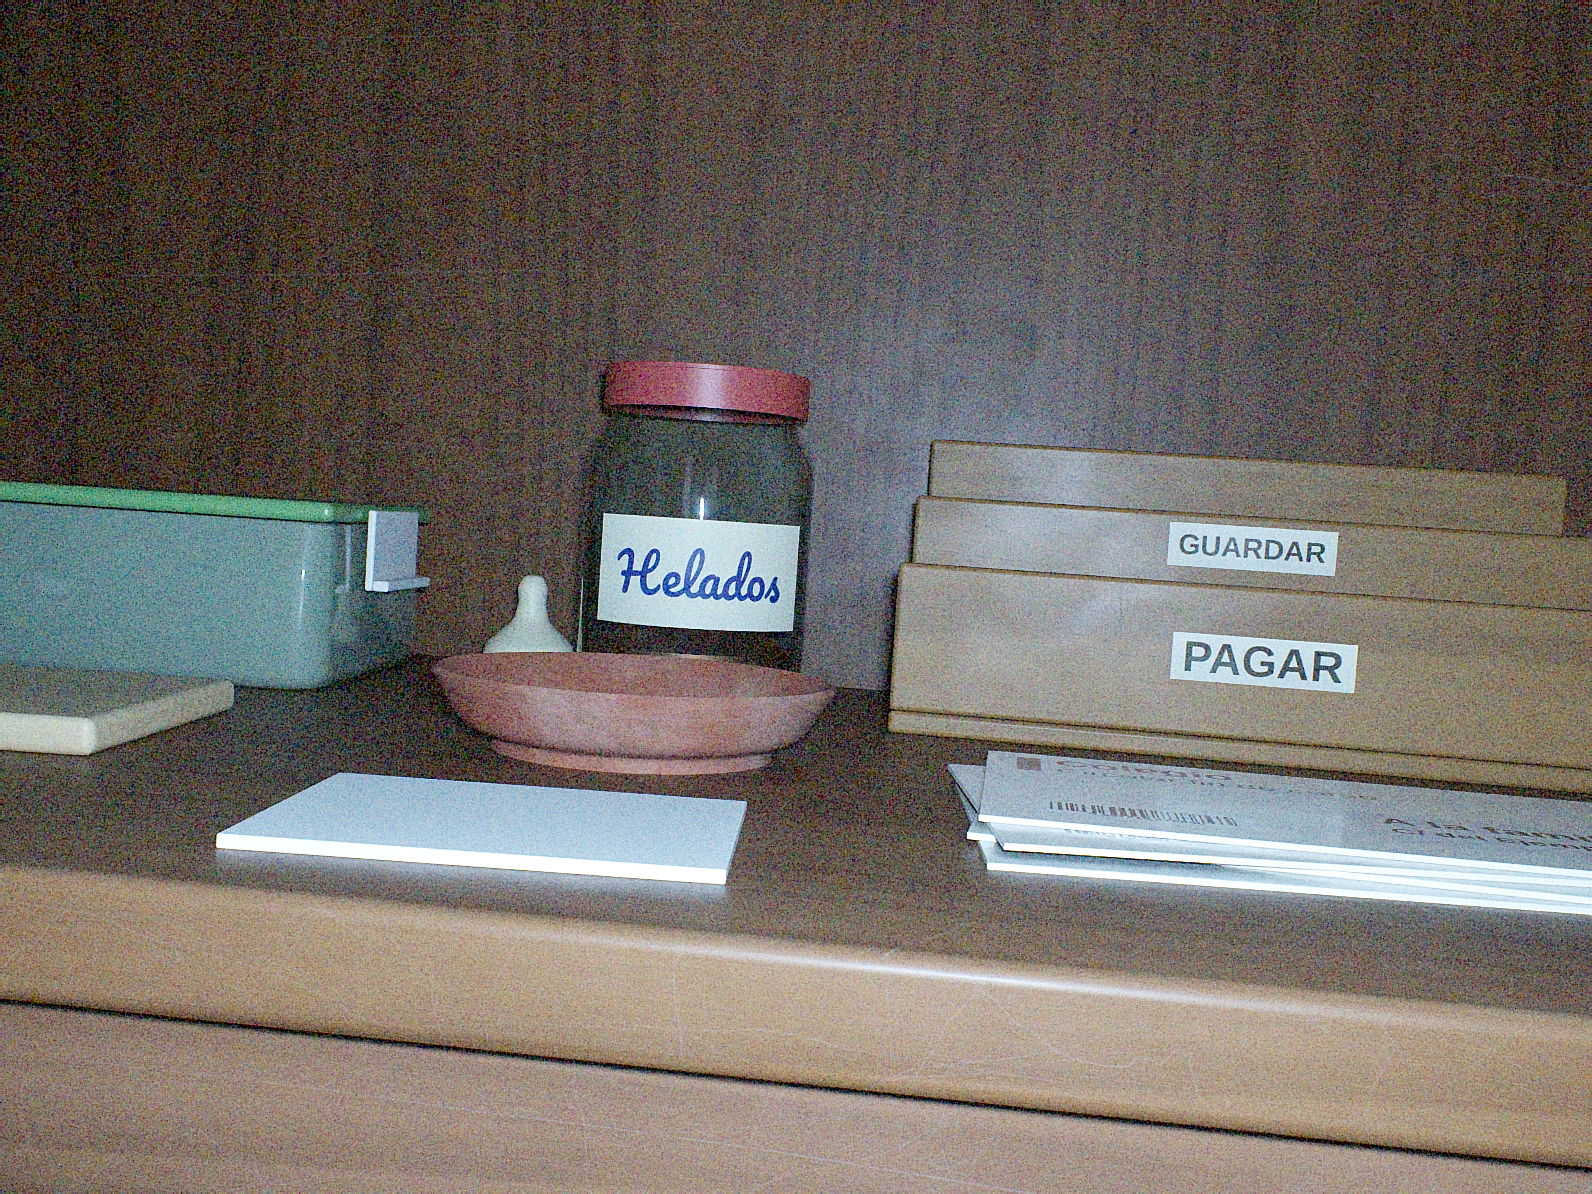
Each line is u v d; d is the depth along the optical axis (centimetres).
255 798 35.2
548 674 50.1
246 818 33.0
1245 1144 26.8
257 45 70.0
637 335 68.6
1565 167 64.0
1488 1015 24.9
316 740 43.9
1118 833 35.3
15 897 27.5
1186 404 66.1
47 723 38.8
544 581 65.6
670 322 68.5
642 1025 26.3
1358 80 64.8
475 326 69.4
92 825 31.3
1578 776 50.3
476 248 69.3
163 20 70.5
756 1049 26.1
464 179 69.2
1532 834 38.1
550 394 69.2
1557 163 64.1
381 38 69.4
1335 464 61.5
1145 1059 25.4
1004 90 66.4
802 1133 27.6
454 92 69.1
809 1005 26.0
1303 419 65.6
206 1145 28.9
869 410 67.6
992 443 63.7
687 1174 27.9
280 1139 28.7
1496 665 50.6
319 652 68.1
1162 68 65.7
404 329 69.8
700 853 31.2
